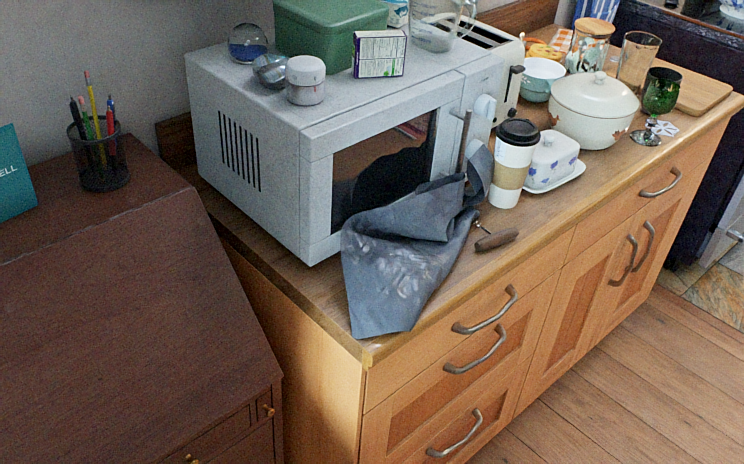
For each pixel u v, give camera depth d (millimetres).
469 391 1442
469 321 1238
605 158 1460
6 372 903
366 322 1018
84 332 963
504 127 1207
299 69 993
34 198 1033
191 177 1328
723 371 2179
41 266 946
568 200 1328
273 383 1131
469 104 1198
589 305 1790
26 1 1010
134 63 1184
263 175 1109
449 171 1275
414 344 1121
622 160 1456
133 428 980
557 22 2120
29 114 1101
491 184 1287
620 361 2192
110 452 958
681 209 1920
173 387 1020
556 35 1988
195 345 1048
